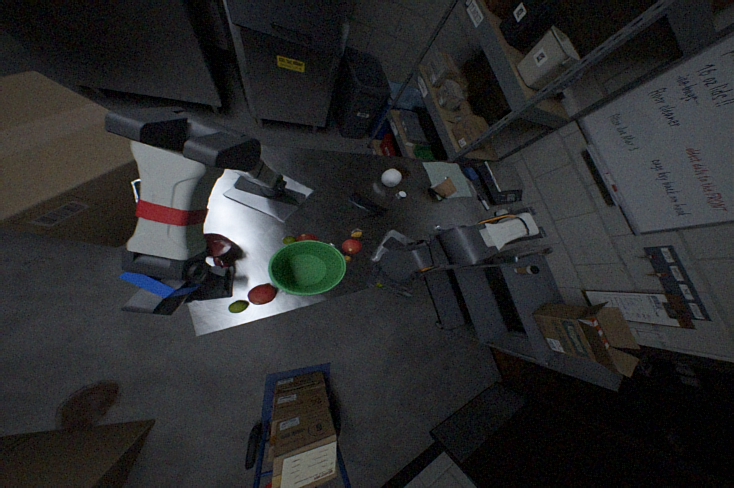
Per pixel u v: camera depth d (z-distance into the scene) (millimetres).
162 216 229
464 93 1304
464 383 1809
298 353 1309
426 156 1611
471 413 1644
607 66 891
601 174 957
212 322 495
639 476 1057
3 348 849
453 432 1503
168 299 303
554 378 2375
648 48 795
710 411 1985
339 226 708
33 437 806
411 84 1862
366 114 1654
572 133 1045
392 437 1431
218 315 504
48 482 657
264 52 1039
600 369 1333
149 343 1034
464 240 269
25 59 1098
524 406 1619
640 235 945
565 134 1068
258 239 586
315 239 588
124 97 1248
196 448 1014
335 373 1374
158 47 961
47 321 914
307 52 1081
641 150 868
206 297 405
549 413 1517
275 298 567
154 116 201
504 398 1736
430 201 942
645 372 2328
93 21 834
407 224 846
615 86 887
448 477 1298
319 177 722
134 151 195
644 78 797
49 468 699
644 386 2348
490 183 1138
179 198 226
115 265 1051
